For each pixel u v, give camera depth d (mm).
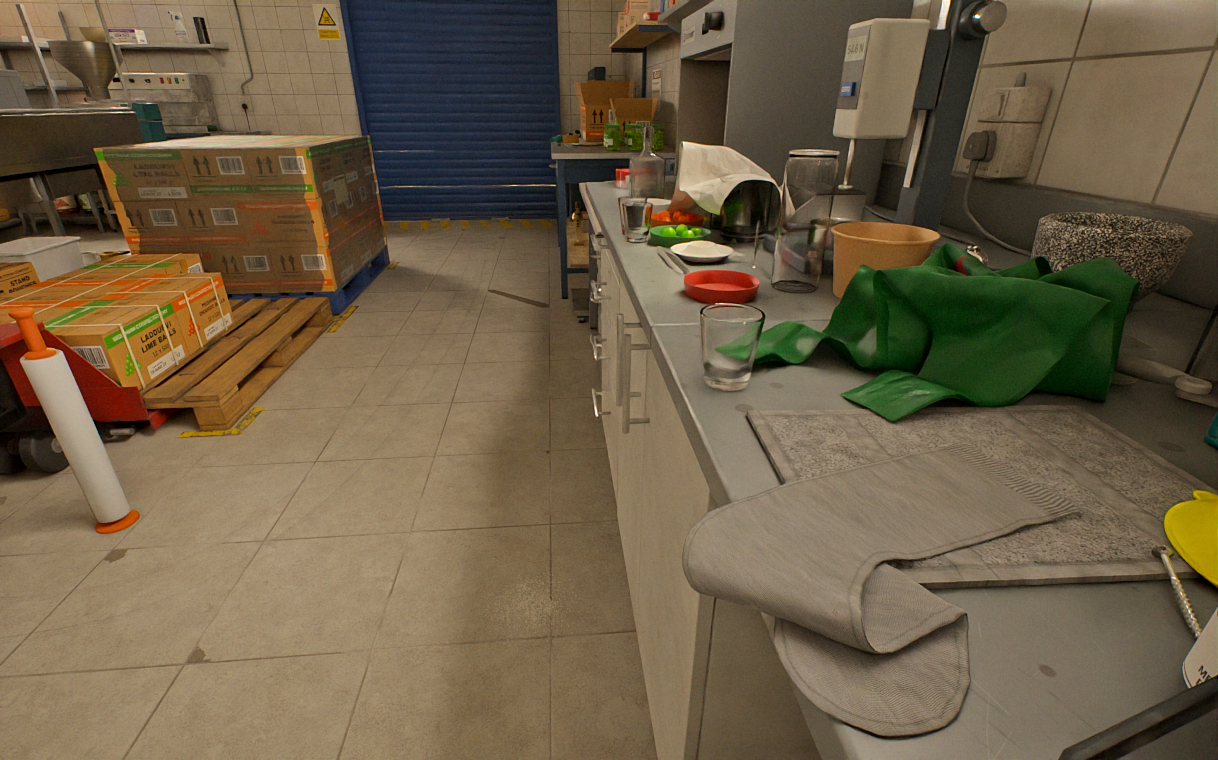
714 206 935
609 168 3351
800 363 516
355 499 1802
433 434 2155
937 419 416
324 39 5304
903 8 1099
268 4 5156
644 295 697
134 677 1244
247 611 1406
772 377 490
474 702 1194
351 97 5527
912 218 826
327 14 5224
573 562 1557
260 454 2031
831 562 272
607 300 1613
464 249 4849
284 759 1090
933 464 357
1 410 1781
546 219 6090
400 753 1100
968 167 997
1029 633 254
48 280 2572
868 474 350
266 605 1423
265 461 1991
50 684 1229
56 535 1650
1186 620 258
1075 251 605
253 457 2013
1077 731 215
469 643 1326
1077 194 836
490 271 4223
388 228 5645
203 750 1105
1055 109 876
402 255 4657
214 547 1607
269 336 2652
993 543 299
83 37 5138
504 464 1977
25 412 1865
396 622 1377
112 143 3202
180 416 2274
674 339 568
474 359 2782
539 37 5421
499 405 2361
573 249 3944
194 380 2244
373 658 1288
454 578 1504
